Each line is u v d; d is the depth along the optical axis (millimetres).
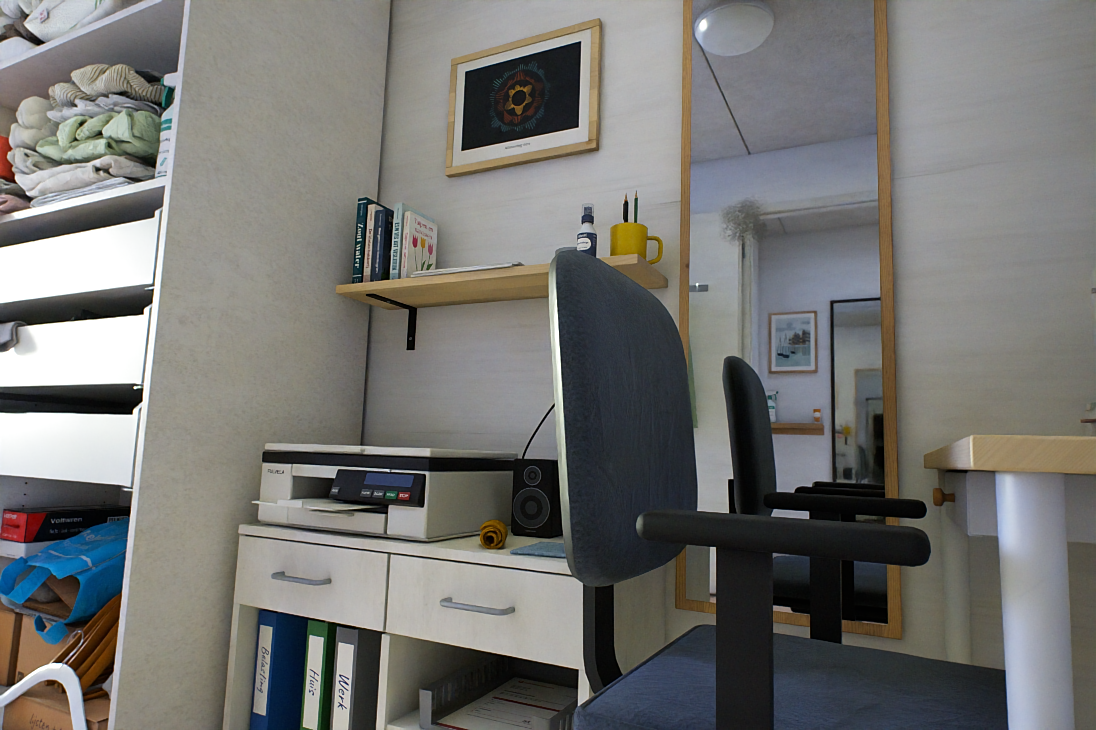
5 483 1910
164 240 1307
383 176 1880
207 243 1388
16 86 1810
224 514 1410
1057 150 1177
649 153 1525
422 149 1828
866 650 945
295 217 1596
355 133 1783
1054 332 1147
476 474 1360
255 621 1403
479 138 1724
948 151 1253
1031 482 485
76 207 1502
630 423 876
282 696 1386
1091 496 752
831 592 1045
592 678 899
